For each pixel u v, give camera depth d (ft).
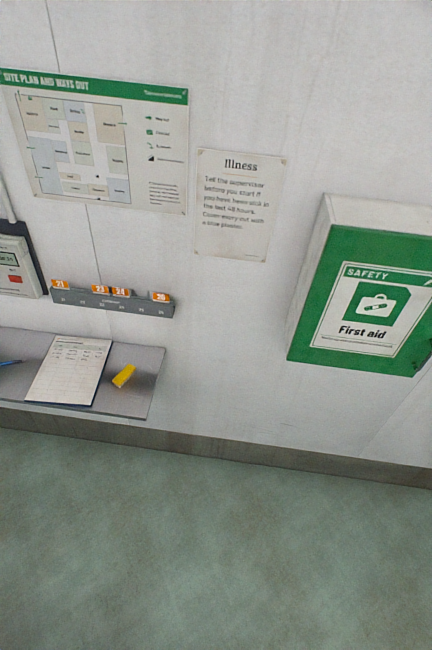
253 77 2.395
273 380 4.699
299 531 5.766
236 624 4.893
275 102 2.482
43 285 3.900
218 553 5.468
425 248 2.512
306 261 3.188
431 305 2.853
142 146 2.773
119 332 4.379
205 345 4.365
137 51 2.367
